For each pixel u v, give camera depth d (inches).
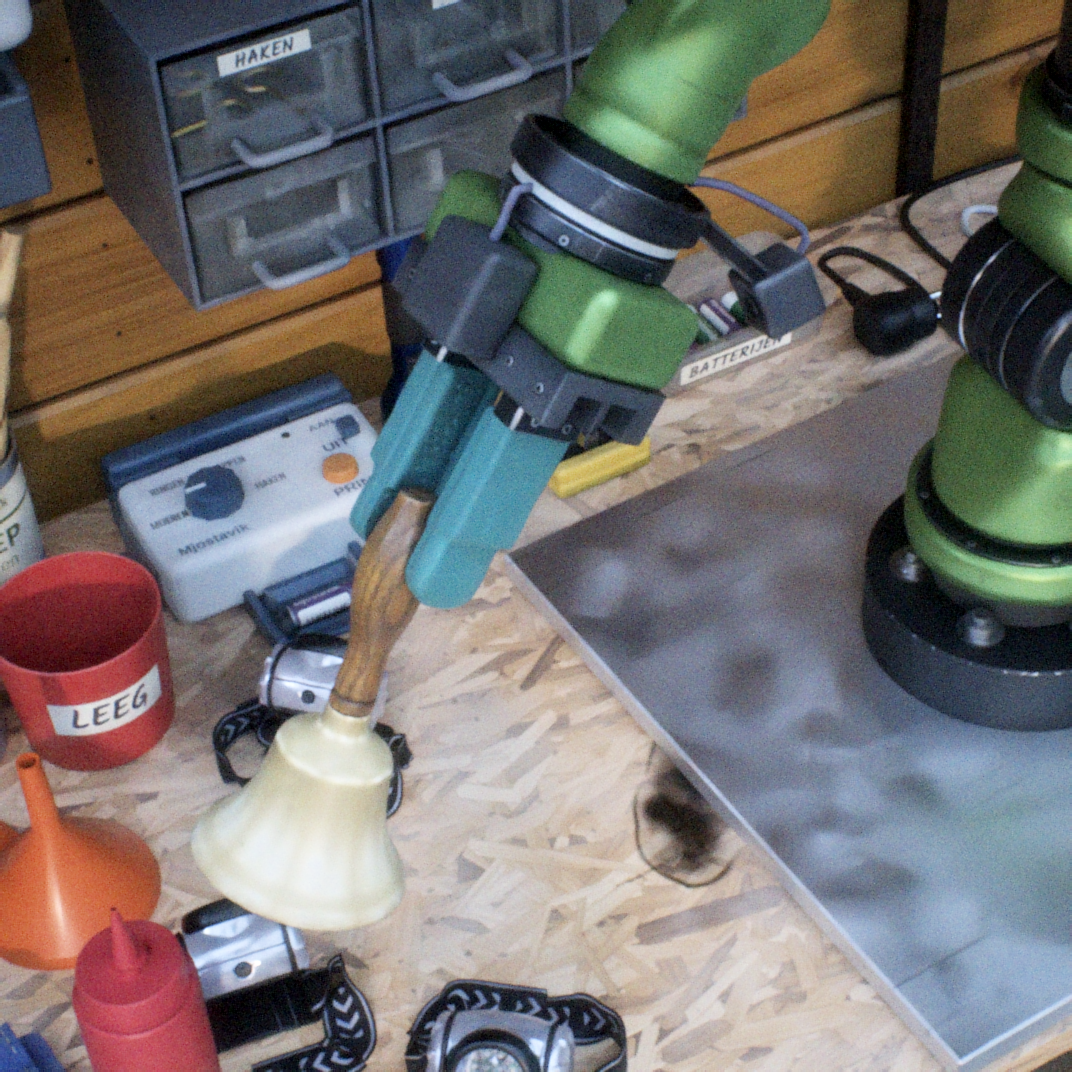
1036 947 42.87
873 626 48.28
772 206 30.08
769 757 46.74
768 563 51.10
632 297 27.64
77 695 46.37
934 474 46.24
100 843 45.03
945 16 59.78
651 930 44.51
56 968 44.46
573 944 44.34
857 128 61.25
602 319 27.42
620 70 27.55
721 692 48.18
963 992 42.18
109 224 50.98
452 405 30.22
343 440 53.13
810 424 54.68
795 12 27.52
